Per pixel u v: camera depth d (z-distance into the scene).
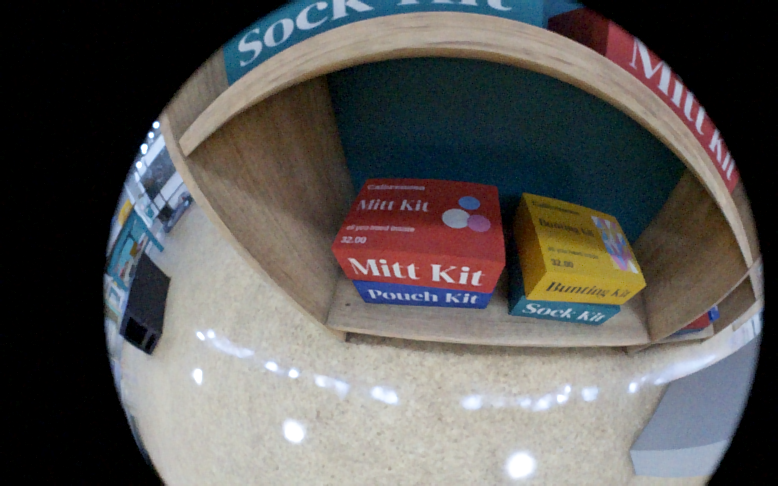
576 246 0.267
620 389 0.402
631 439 0.326
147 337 0.315
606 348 0.458
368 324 0.381
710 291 0.151
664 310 0.311
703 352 0.389
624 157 0.239
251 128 0.115
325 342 0.475
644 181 0.259
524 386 0.431
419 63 0.181
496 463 0.355
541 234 0.274
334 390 0.426
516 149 0.311
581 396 0.409
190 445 0.244
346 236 0.271
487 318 0.386
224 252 0.630
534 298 0.311
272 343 0.467
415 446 0.377
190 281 0.570
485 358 0.462
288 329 0.487
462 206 0.294
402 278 0.312
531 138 0.283
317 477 0.324
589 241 0.273
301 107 0.175
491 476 0.341
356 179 0.404
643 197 0.296
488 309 0.394
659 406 0.341
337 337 0.438
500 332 0.374
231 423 0.346
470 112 0.261
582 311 0.332
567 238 0.273
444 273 0.288
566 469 0.327
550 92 0.190
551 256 0.257
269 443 0.345
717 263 0.123
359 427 0.392
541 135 0.272
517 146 0.305
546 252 0.259
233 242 0.154
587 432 0.364
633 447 0.303
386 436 0.386
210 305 0.514
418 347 0.474
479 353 0.467
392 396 0.426
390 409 0.413
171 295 0.537
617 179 0.292
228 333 0.471
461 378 0.443
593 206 0.379
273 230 0.212
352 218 0.286
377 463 0.356
